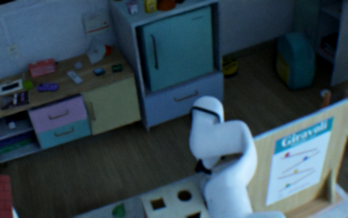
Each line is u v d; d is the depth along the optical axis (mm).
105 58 2653
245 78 2881
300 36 2530
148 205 1107
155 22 2266
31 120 2453
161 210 1082
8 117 2623
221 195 710
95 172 2440
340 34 2352
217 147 850
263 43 3107
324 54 2786
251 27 3019
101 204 2217
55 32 2679
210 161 1017
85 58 2711
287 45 2559
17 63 2727
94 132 2584
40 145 2562
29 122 2547
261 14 2982
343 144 992
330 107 908
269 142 904
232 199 693
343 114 929
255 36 3070
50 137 2525
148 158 2439
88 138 2725
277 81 2761
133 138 2624
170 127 2631
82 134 2570
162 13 2225
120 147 2580
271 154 928
